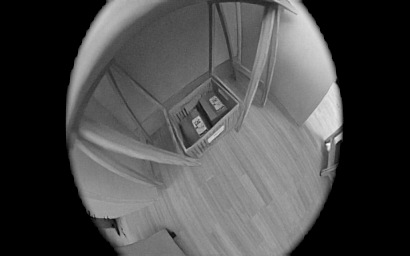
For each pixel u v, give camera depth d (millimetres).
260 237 302
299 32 209
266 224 339
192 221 471
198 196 551
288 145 528
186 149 523
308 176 344
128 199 309
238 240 341
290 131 564
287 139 549
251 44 664
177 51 551
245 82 889
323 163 288
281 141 562
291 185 393
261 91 800
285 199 368
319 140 395
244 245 307
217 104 661
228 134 701
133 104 578
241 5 448
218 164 623
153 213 519
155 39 413
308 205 230
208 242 375
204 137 512
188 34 506
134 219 484
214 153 663
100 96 343
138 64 443
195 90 672
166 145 773
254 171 540
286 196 375
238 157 611
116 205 233
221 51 735
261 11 356
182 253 281
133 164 518
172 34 452
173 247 288
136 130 711
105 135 135
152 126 808
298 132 532
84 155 142
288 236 196
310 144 438
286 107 635
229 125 649
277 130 607
